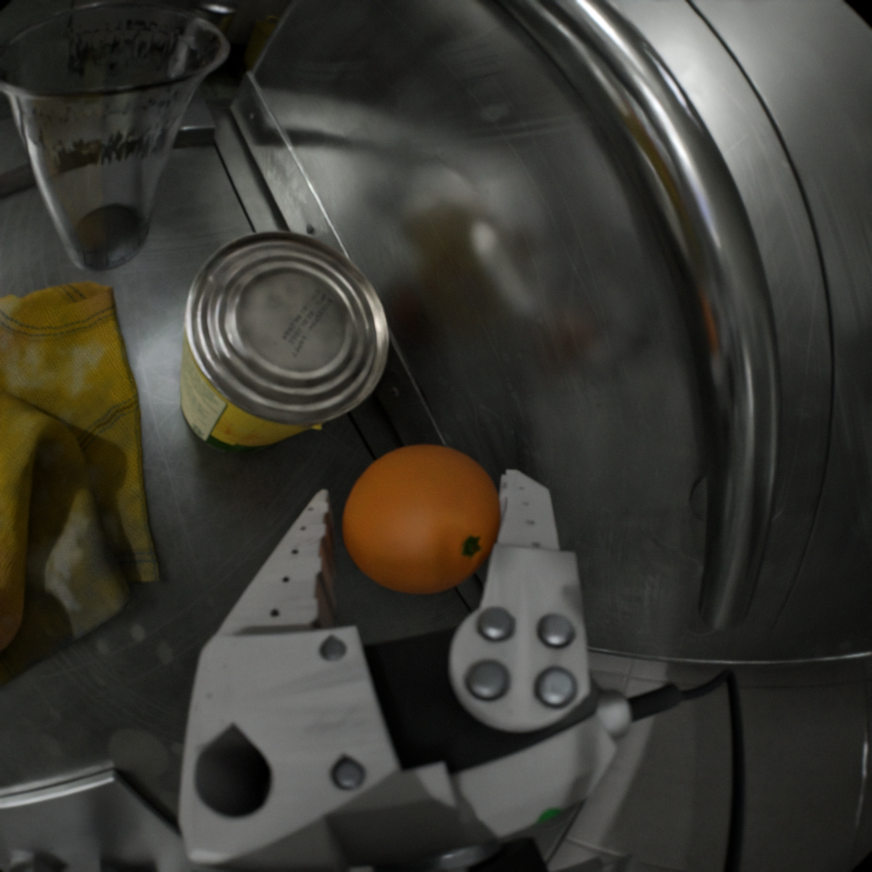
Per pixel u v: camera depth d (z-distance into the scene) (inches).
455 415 7.93
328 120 4.92
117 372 4.45
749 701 5.51
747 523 2.56
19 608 2.00
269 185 6.91
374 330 4.71
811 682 3.92
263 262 3.48
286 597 2.29
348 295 4.43
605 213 3.66
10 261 2.20
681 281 2.22
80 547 3.31
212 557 5.63
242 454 6.49
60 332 3.38
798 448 3.16
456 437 8.32
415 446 3.86
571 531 7.60
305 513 3.51
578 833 4.86
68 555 3.12
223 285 3.08
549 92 2.82
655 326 4.16
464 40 2.66
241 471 6.42
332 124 4.96
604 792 6.01
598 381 5.31
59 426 3.07
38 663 2.10
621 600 7.71
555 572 2.08
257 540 6.44
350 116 4.65
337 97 4.42
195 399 3.81
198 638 4.96
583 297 4.68
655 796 4.77
